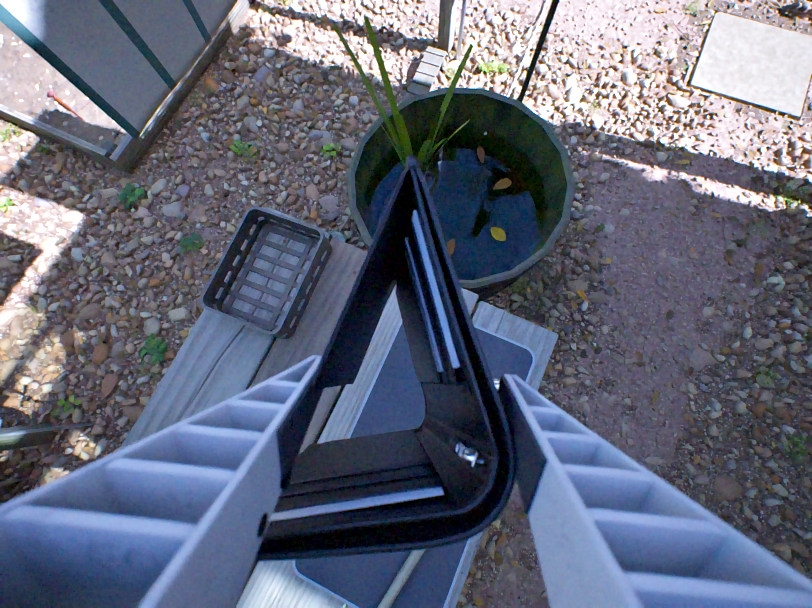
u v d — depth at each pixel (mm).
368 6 1629
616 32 1521
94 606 59
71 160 1522
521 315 1265
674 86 1459
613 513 60
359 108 1496
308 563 427
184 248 1365
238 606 423
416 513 87
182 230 1415
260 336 501
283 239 535
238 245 499
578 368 1196
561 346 1217
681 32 1493
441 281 99
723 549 59
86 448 1201
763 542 1058
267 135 1493
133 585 55
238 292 518
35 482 1212
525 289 1264
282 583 426
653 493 69
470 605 1049
